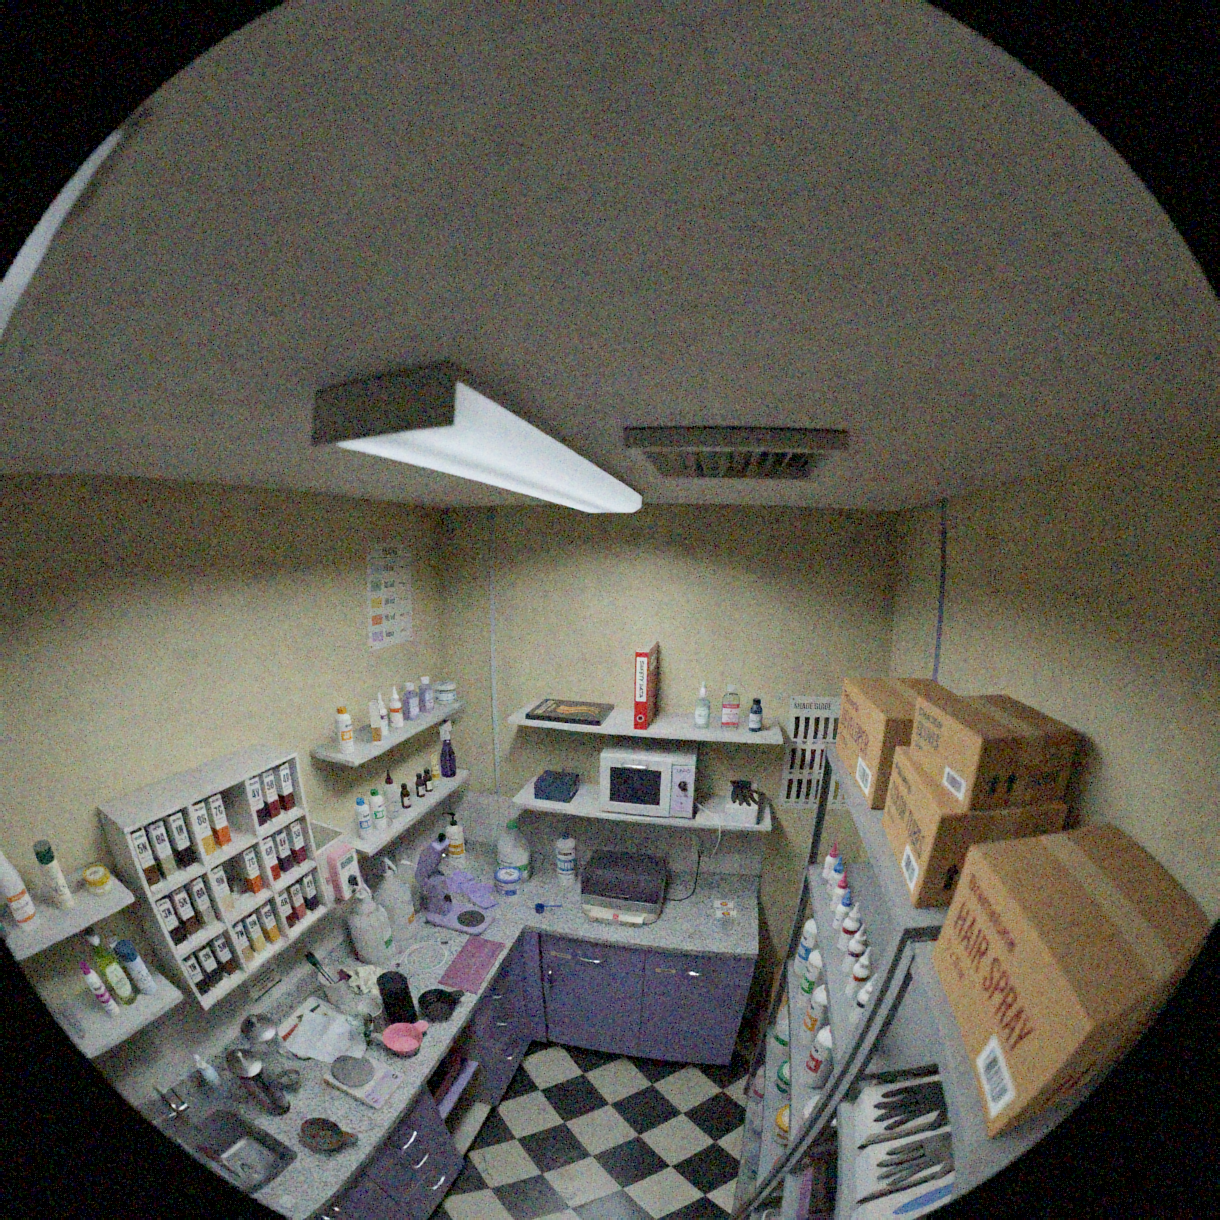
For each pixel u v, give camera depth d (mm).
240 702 1241
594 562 2171
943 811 661
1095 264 167
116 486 809
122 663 855
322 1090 885
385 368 506
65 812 627
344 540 1691
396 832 1673
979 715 743
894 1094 530
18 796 491
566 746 2279
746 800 1912
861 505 1776
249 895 1057
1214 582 316
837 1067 691
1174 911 216
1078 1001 206
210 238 201
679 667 2133
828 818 2043
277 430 709
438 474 1300
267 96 103
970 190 164
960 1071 319
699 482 1450
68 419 400
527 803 2054
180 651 1036
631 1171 1232
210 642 1138
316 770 1548
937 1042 393
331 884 1344
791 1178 622
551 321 417
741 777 2116
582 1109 1613
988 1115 218
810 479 1056
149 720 926
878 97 121
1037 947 311
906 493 1360
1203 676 335
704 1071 1837
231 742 1197
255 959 992
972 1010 380
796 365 495
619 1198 1068
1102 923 287
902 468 997
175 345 332
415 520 2129
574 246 293
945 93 99
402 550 2045
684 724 1988
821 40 95
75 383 315
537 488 1078
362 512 1778
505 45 114
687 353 490
